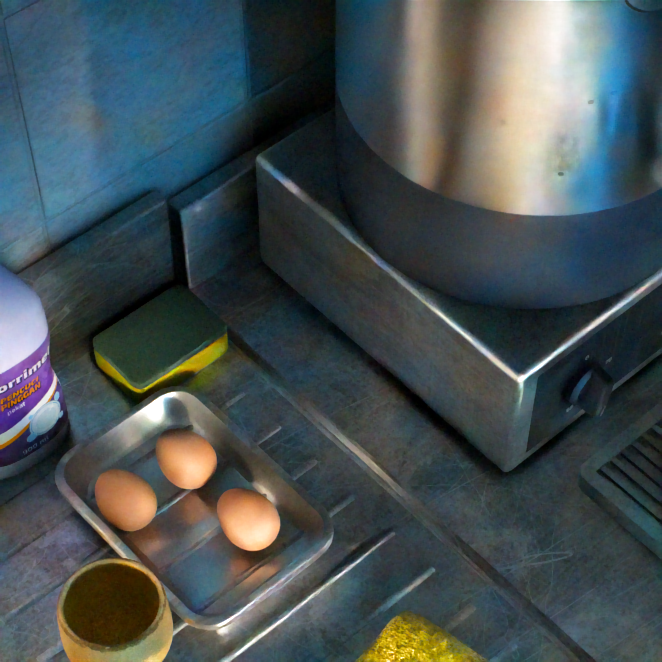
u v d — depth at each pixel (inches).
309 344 56.42
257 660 49.82
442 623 50.74
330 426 55.05
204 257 56.81
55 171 49.98
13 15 44.86
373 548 52.02
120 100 49.99
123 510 50.74
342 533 52.36
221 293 57.50
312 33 54.46
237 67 52.87
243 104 54.36
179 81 51.33
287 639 50.25
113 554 51.65
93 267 53.01
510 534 52.57
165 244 54.92
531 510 53.09
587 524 52.87
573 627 50.82
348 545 52.13
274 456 53.87
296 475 53.40
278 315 57.06
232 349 56.15
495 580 52.29
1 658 49.55
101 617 49.52
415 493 53.28
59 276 52.10
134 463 53.41
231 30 51.52
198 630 50.30
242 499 50.86
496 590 51.36
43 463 53.40
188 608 49.60
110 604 49.63
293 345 56.37
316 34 54.64
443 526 52.89
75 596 48.48
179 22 49.62
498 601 51.23
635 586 51.69
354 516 52.72
